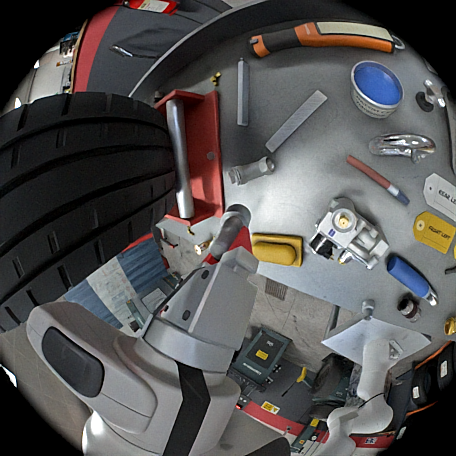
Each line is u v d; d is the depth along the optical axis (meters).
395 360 0.237
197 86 0.272
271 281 1.672
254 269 0.097
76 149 0.066
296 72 0.149
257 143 0.271
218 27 0.105
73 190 0.074
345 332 0.445
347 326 0.449
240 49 0.163
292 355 2.079
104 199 0.104
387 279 0.199
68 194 0.071
